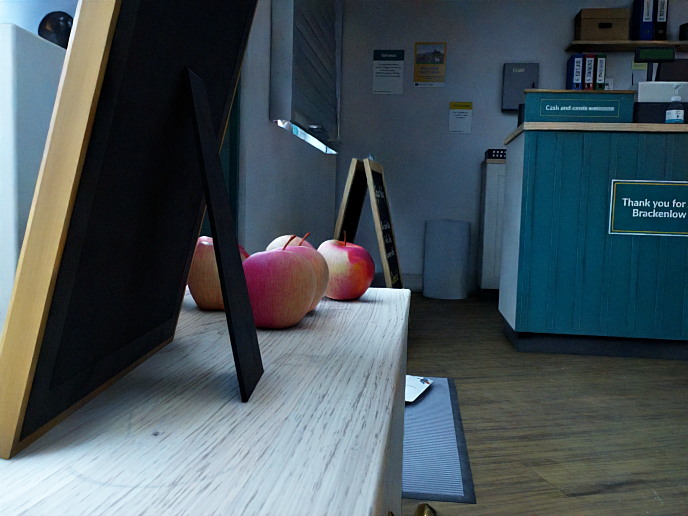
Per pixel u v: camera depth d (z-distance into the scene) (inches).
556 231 99.99
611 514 48.08
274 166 104.48
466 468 55.65
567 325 101.10
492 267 160.72
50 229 10.54
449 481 52.53
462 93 171.72
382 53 173.34
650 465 57.83
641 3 158.47
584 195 99.08
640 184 97.93
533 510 48.35
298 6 108.62
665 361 100.04
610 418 70.95
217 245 14.31
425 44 171.83
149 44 12.11
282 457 11.34
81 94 10.36
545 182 99.86
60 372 12.09
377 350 20.19
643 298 99.42
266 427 12.86
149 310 17.00
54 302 10.97
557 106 98.85
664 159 97.53
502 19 169.09
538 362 96.77
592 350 102.47
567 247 100.20
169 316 19.34
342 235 115.47
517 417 70.32
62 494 9.66
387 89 173.91
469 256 166.95
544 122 98.46
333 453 11.60
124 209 13.14
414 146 174.27
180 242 18.29
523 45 168.95
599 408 74.52
